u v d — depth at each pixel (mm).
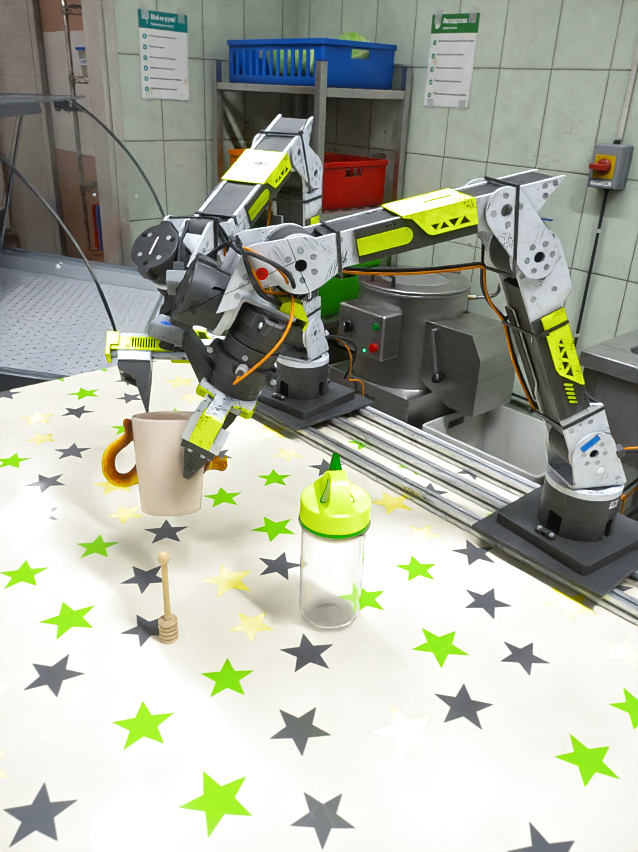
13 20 4717
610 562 875
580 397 807
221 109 2884
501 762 639
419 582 868
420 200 711
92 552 897
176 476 748
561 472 897
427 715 684
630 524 929
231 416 798
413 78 2680
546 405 852
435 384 2466
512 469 2207
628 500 2465
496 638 784
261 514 991
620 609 825
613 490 871
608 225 2267
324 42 2407
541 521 921
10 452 1124
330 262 676
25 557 882
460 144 2601
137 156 2792
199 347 731
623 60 2105
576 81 2225
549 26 2244
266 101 3090
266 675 722
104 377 1421
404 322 2429
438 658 753
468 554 925
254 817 582
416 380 2516
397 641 774
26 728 652
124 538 927
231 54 2782
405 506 1026
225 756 633
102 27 2538
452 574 885
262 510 1001
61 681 704
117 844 556
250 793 601
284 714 678
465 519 968
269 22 2968
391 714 683
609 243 2280
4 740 639
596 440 836
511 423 2616
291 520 981
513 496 1063
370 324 2412
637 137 2132
